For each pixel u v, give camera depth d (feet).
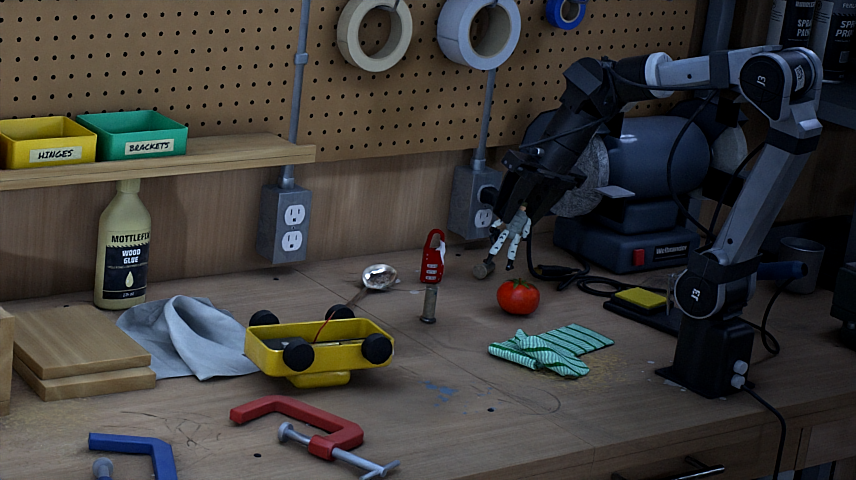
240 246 7.873
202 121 7.460
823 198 10.000
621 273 8.275
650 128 8.315
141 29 7.169
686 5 8.825
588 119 7.204
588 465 6.340
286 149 7.272
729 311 6.875
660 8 8.733
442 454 6.160
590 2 8.466
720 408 6.782
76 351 6.522
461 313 7.588
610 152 8.174
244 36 7.450
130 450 5.941
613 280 8.155
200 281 7.713
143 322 7.088
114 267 7.204
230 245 7.842
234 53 7.448
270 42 7.530
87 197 7.368
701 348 6.931
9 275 7.275
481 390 6.761
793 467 7.454
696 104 8.657
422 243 8.456
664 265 8.416
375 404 6.543
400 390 6.694
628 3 8.605
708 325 6.901
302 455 6.058
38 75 6.977
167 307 6.818
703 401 6.837
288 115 7.694
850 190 10.111
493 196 8.257
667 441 6.536
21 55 6.911
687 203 9.230
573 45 8.488
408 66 7.977
